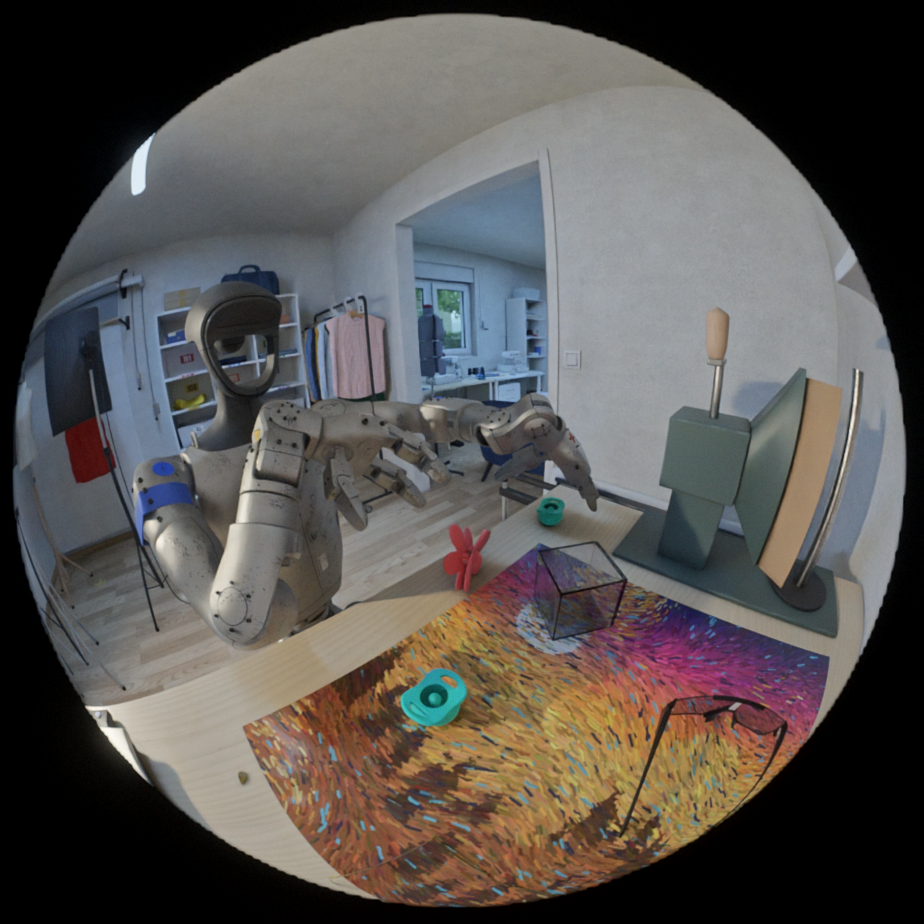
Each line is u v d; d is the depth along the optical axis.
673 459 0.381
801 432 0.261
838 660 0.144
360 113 0.934
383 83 0.726
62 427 0.852
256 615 0.209
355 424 0.346
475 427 0.455
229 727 0.206
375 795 0.171
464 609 0.383
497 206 2.323
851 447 0.206
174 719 0.188
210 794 0.121
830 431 0.213
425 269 3.497
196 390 2.205
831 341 0.545
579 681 0.272
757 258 0.664
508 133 1.117
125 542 1.882
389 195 1.878
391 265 2.090
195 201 1.241
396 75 0.680
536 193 2.021
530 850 0.118
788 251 0.556
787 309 0.649
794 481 0.276
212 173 1.027
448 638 0.341
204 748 0.172
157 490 0.243
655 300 1.008
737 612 0.304
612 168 0.895
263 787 0.155
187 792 0.105
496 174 1.259
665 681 0.249
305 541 0.411
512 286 4.532
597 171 0.944
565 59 0.518
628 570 0.422
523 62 0.593
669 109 0.565
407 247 2.031
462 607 0.387
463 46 0.498
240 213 1.683
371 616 0.376
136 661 0.920
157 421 2.023
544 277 5.010
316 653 0.316
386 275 2.165
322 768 0.189
